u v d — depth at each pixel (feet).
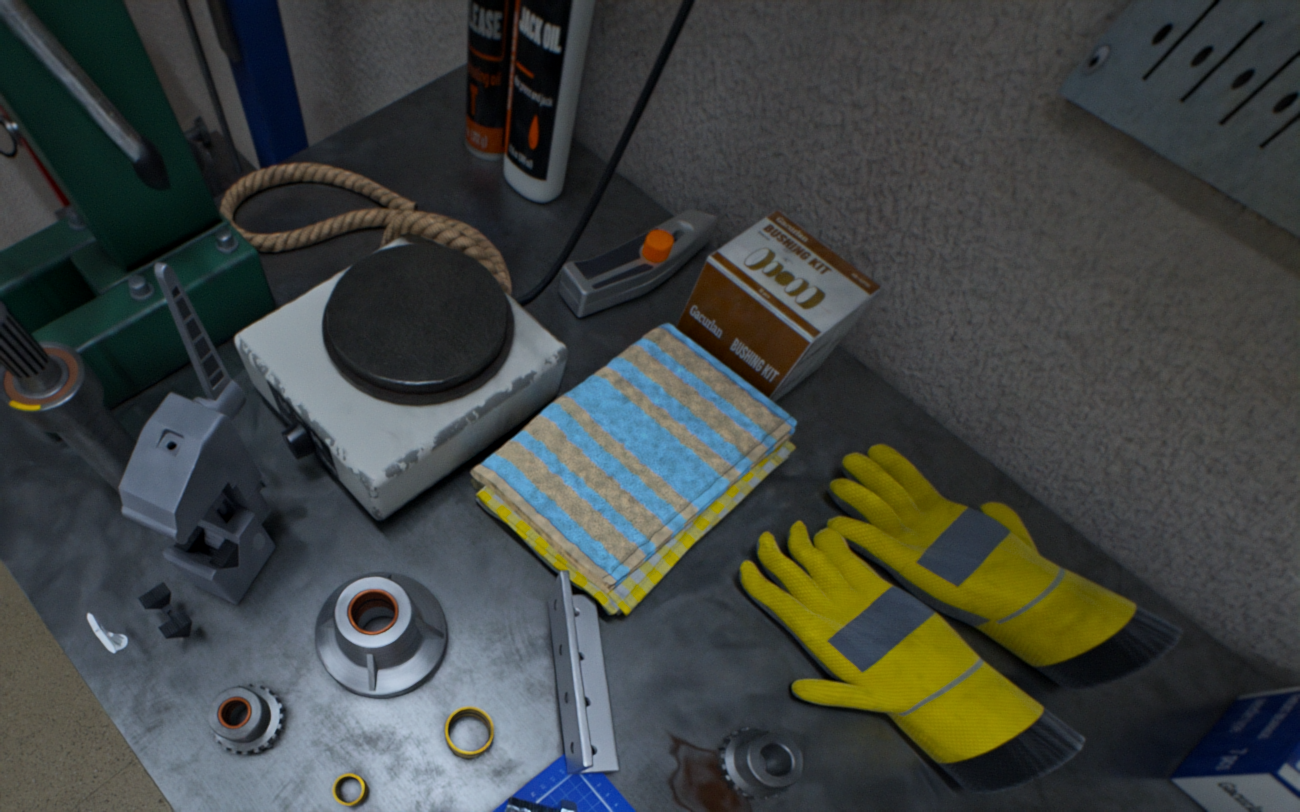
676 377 1.149
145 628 1.066
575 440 1.102
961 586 1.007
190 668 1.045
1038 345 1.023
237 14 1.653
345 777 0.963
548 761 1.001
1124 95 0.763
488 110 1.317
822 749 1.009
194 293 1.121
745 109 1.141
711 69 1.142
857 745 1.012
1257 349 0.837
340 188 1.387
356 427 0.996
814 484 1.161
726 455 1.098
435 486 1.155
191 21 1.734
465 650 1.057
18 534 1.119
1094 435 1.042
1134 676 1.051
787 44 1.028
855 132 1.032
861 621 1.014
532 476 1.082
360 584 0.949
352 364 0.990
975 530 1.039
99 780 3.930
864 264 1.151
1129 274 0.887
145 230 1.073
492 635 1.066
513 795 0.975
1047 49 0.813
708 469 1.089
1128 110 0.768
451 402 1.012
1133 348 0.934
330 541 1.119
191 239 1.139
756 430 1.115
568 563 1.058
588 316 1.280
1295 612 0.984
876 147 1.023
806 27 0.994
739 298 1.072
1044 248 0.940
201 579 1.000
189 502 0.826
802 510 1.144
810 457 1.179
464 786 0.988
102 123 0.841
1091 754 1.010
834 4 0.950
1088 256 0.908
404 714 1.023
